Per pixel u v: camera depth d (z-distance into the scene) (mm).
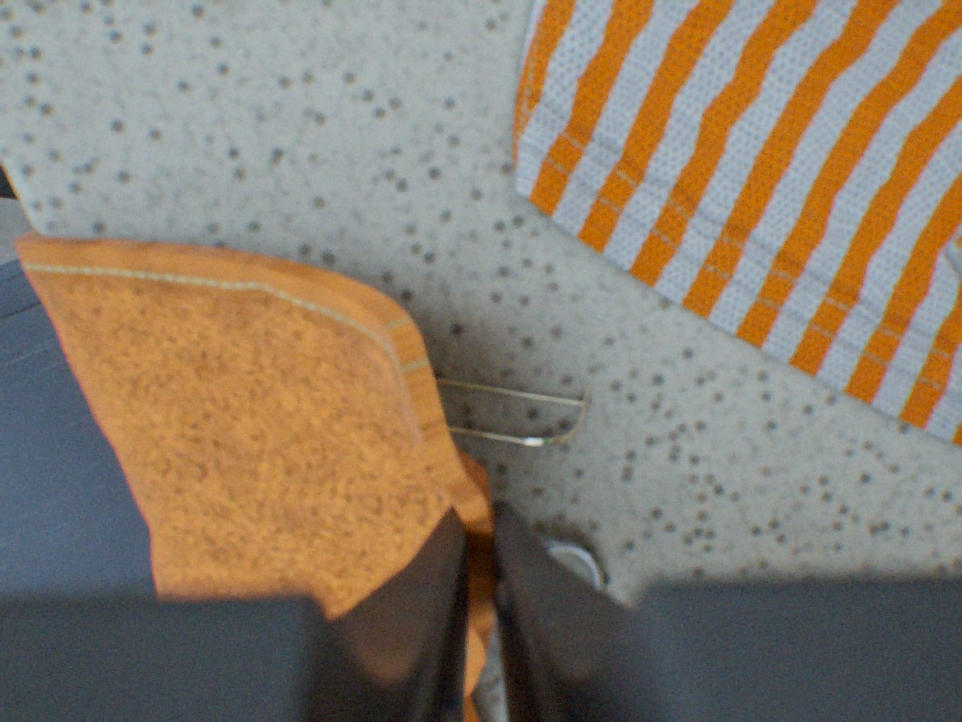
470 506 125
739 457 169
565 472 166
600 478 167
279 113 154
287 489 146
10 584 800
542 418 165
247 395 143
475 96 157
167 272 138
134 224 154
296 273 129
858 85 154
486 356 162
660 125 158
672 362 166
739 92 157
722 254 163
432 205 158
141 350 146
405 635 79
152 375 147
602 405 166
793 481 171
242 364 141
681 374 166
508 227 160
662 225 161
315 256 157
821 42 150
